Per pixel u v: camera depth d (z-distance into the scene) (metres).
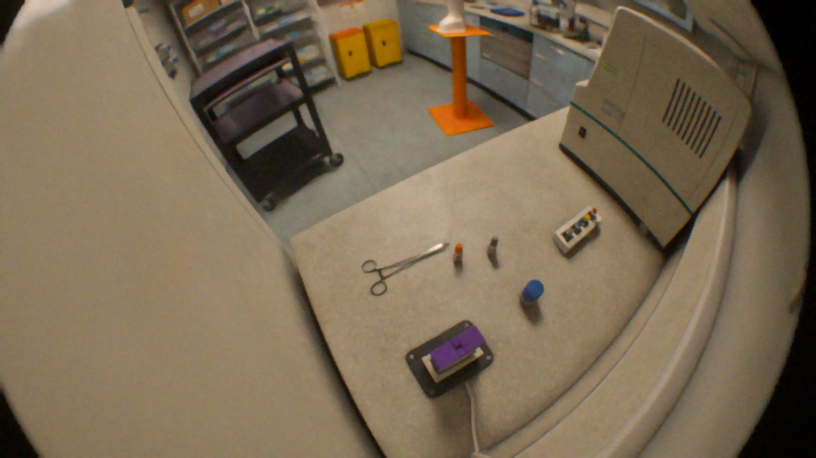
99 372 0.053
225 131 1.510
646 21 0.202
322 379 0.377
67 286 0.055
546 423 0.255
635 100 0.339
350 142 2.244
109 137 0.121
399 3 2.666
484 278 0.483
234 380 0.176
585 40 1.248
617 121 0.414
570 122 0.558
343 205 1.843
